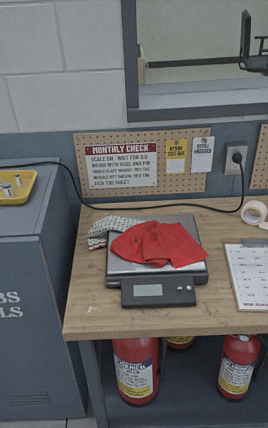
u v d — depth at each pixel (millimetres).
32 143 1380
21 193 1209
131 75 1226
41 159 1393
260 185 1491
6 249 1053
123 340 1311
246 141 1389
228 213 1433
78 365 1582
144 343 1305
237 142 1379
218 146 1399
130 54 1186
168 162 1389
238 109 1281
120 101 1286
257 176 1464
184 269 1120
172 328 1039
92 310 1099
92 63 1208
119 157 1397
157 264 1136
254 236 1322
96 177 1450
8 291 1163
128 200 1547
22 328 1282
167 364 1702
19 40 1163
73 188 1506
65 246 1407
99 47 1179
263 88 1368
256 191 1530
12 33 1151
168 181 1471
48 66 1212
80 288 1168
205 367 1683
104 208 1485
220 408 1539
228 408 1537
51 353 1380
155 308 1093
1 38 1159
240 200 1496
